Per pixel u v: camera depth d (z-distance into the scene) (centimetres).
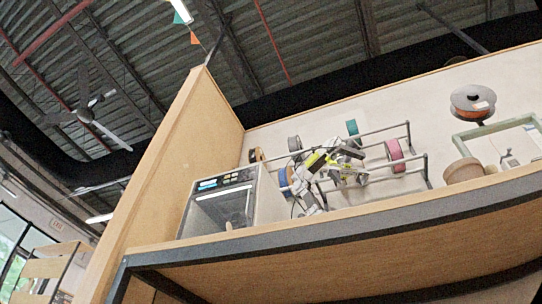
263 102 309.8
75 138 487.6
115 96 417.9
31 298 248.4
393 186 146.0
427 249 78.4
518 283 87.2
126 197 114.9
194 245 83.3
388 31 326.1
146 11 321.7
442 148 148.5
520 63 163.7
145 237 110.8
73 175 413.4
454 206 57.7
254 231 77.3
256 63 364.3
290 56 357.6
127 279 87.9
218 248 78.5
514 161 83.4
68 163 415.8
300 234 70.4
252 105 315.0
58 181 583.6
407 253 80.5
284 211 137.9
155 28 340.4
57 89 412.2
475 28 238.4
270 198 123.5
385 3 303.6
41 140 383.2
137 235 107.2
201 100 189.3
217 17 324.2
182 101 168.4
